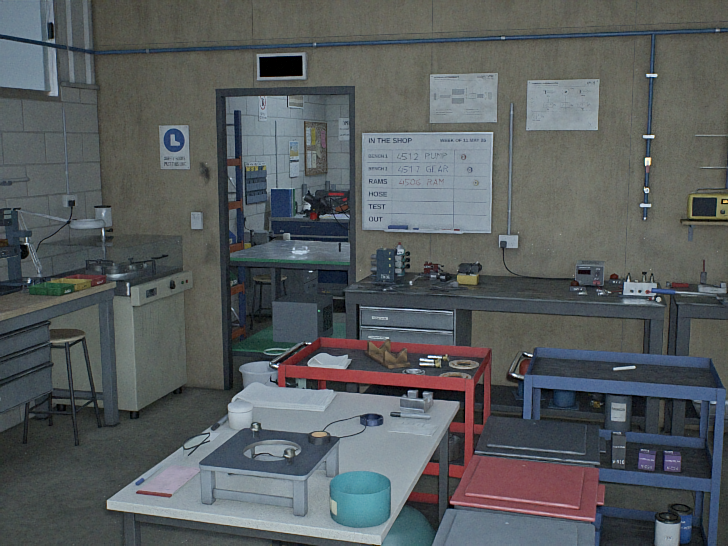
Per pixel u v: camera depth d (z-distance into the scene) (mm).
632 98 4957
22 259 5241
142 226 5974
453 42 5191
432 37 5222
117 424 5234
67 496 4182
